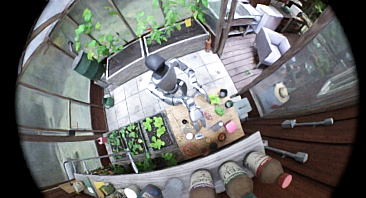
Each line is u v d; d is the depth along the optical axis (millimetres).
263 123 1006
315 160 128
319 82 707
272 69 738
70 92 3570
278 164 183
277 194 151
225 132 936
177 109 1024
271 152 415
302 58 1794
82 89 3362
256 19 1701
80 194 283
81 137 687
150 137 950
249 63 1901
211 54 2003
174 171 362
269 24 1567
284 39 1218
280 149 379
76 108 3244
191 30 1754
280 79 1757
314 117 333
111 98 1919
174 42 1718
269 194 174
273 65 704
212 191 206
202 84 1886
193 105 656
